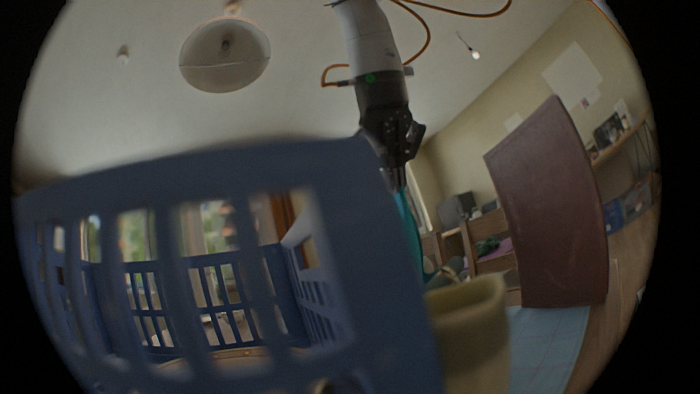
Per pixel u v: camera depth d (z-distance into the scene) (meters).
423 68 1.973
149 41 0.807
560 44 1.098
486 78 2.266
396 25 1.401
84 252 1.261
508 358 0.072
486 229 0.624
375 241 0.092
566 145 0.121
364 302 0.079
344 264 0.083
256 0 0.943
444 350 0.083
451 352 0.081
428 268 0.338
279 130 2.402
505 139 0.211
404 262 0.092
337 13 0.245
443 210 3.089
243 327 0.614
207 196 0.074
